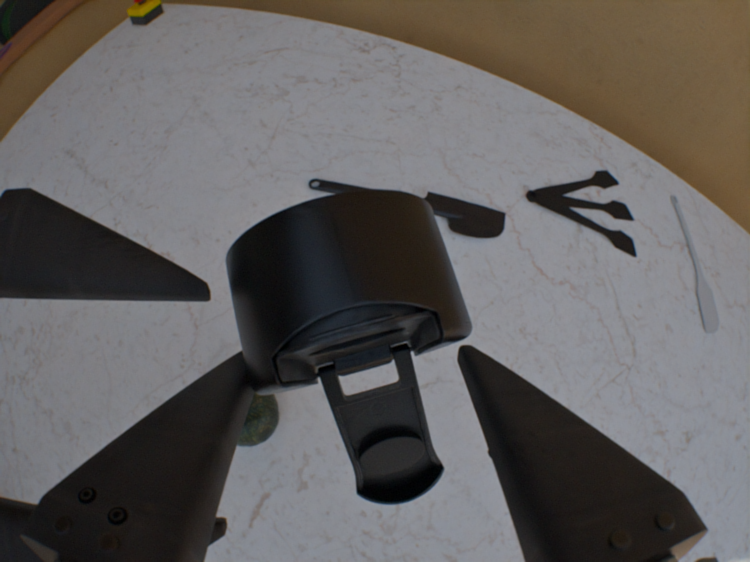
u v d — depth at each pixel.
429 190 0.492
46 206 0.088
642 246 0.486
